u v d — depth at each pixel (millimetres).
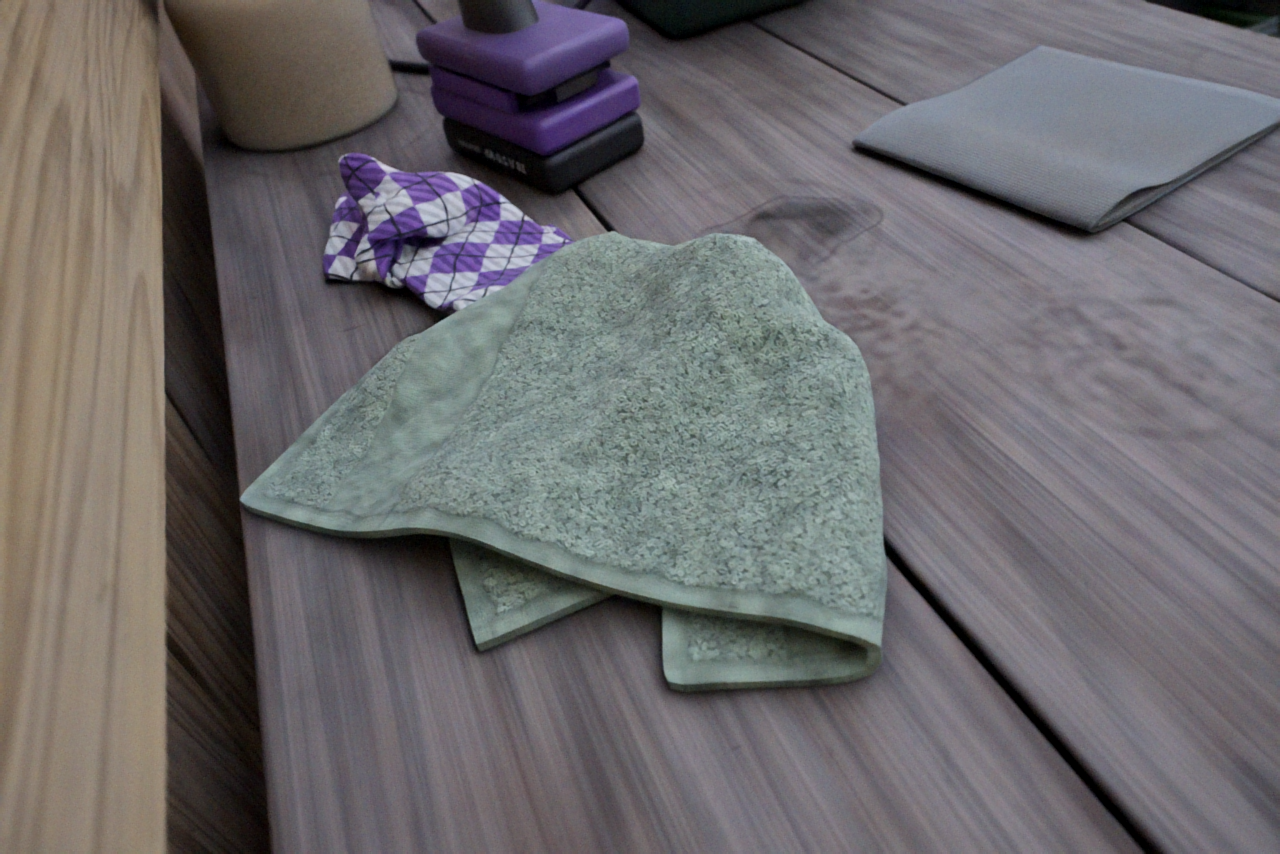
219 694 409
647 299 362
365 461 353
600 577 283
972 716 247
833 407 301
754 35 653
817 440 295
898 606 276
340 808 253
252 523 344
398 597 306
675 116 570
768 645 266
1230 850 215
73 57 324
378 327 435
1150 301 368
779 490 288
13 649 140
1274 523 281
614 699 265
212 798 357
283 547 332
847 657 259
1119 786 228
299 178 577
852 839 227
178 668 373
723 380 320
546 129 484
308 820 252
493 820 244
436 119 620
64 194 252
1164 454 307
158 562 213
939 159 460
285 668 291
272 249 509
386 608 303
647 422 315
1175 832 219
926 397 344
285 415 392
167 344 550
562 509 299
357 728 271
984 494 304
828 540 270
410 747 264
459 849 239
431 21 801
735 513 289
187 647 392
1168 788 227
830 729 250
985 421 330
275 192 566
